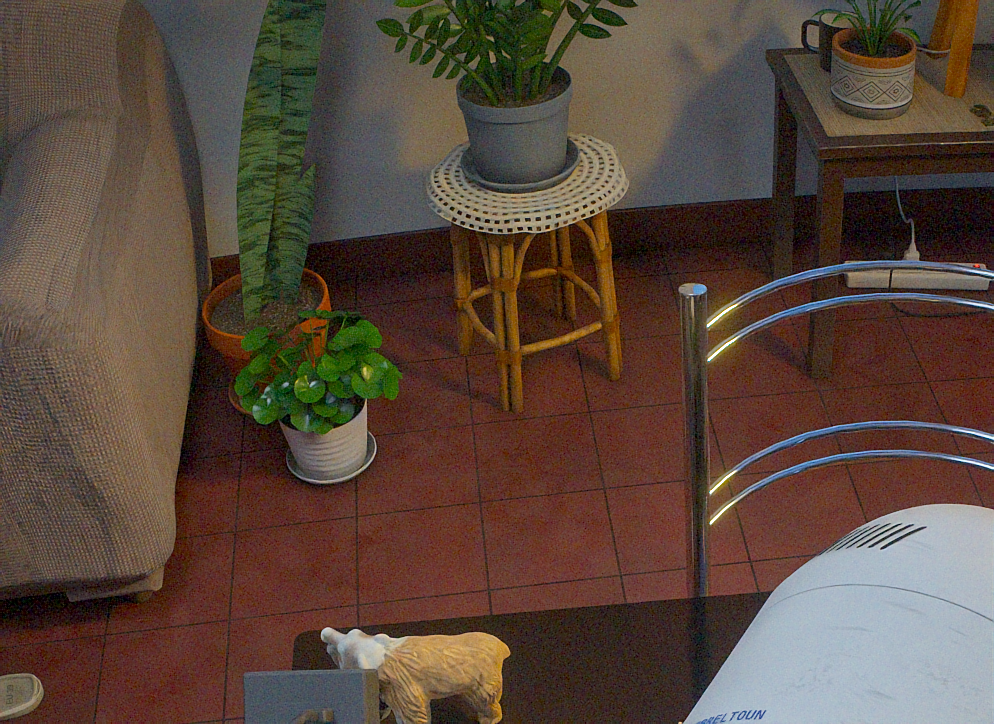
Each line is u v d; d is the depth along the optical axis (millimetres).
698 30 2495
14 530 2033
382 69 2503
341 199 2704
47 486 1978
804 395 2522
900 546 367
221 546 2364
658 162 2706
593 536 2322
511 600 2242
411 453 2482
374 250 2786
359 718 759
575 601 2232
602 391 2560
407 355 2666
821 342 2493
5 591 2184
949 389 2516
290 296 2476
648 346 2638
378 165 2656
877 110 2211
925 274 2696
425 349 2674
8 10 2118
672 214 2785
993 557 360
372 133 2602
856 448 2424
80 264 1888
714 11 2467
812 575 378
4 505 1994
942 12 2300
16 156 2113
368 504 2405
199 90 2490
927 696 330
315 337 2455
